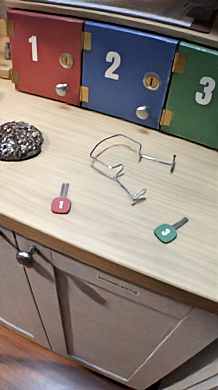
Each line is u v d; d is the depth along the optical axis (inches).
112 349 23.86
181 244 13.12
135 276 12.44
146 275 12.04
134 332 18.90
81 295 17.89
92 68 17.63
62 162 16.15
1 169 15.37
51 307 21.30
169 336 16.55
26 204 13.89
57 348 31.54
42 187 14.74
